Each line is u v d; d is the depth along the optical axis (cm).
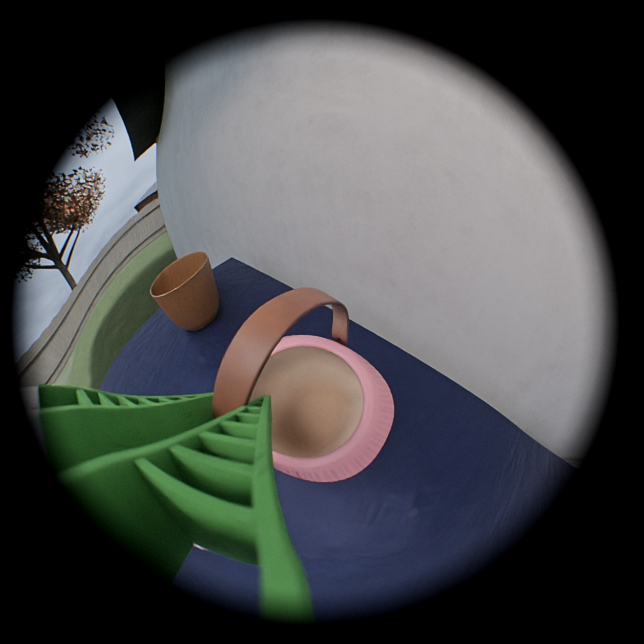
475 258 24.4
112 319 211.7
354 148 25.3
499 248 18.6
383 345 41.9
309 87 11.0
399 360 39.0
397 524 14.3
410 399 33.0
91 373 118.4
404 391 34.3
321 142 27.7
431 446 25.7
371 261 42.9
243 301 54.8
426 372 36.3
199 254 46.6
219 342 45.4
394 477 23.2
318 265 56.3
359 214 36.7
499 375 30.1
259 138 33.5
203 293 42.0
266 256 72.4
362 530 15.2
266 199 51.2
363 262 44.7
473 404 28.8
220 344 44.9
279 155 36.1
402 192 27.0
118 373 37.6
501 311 24.4
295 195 43.7
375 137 20.6
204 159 53.0
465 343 36.0
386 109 12.0
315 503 21.3
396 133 17.1
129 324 192.0
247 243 76.0
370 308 52.9
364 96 10.4
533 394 16.8
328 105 16.7
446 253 28.8
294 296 9.5
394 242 35.7
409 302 42.3
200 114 22.8
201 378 38.7
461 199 19.4
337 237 45.0
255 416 5.3
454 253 27.4
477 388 38.3
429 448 25.5
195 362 41.6
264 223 59.9
